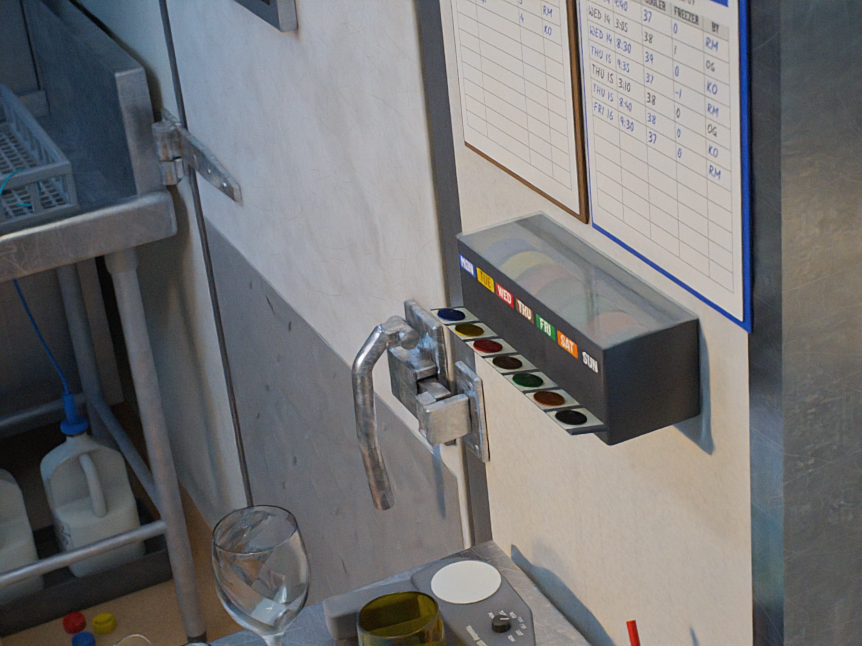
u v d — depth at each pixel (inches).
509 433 66.14
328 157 77.48
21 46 125.30
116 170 109.92
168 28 98.70
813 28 42.11
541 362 52.74
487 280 54.94
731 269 46.56
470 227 63.99
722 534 52.01
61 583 125.54
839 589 50.35
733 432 49.61
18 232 101.98
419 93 65.07
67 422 126.17
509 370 52.81
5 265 102.19
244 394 105.71
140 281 127.36
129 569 127.52
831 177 44.19
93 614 126.61
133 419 147.03
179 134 100.92
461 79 60.26
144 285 126.35
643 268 51.98
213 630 123.37
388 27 66.10
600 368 48.89
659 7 46.34
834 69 42.89
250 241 94.42
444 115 63.31
